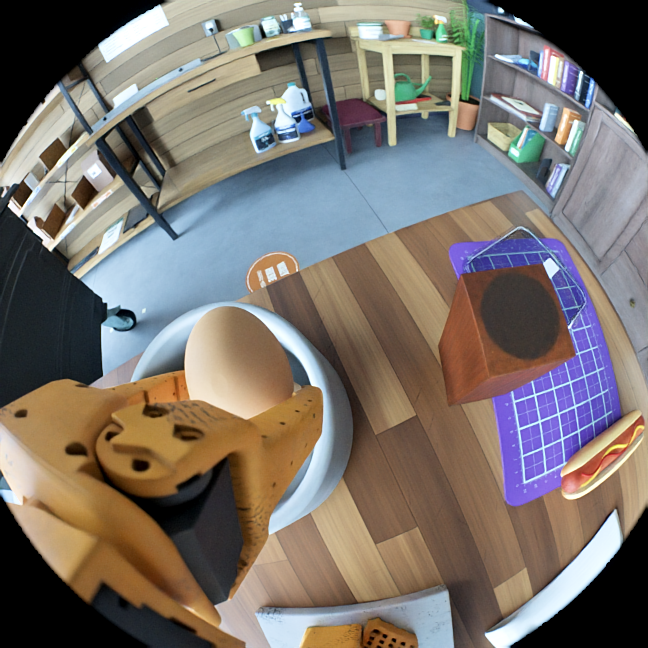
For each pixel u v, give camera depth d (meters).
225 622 0.143
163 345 0.200
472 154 1.412
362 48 1.028
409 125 1.631
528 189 1.235
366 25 0.814
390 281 0.266
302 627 0.130
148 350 0.195
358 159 1.493
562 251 0.243
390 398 0.223
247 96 1.251
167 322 1.231
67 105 0.594
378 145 1.510
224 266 1.300
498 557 0.144
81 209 1.146
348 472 0.204
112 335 1.282
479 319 0.118
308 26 0.643
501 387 0.146
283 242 1.294
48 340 0.627
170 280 1.341
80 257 1.552
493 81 0.960
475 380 0.128
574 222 0.933
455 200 1.253
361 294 0.265
